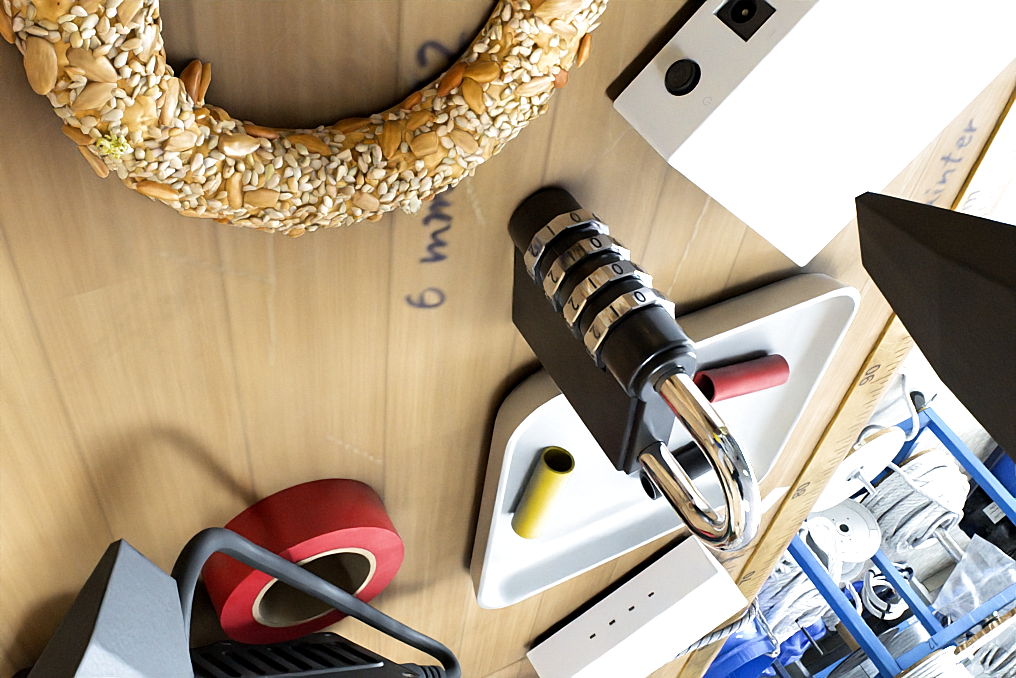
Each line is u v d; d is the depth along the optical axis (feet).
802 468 1.718
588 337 0.777
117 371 0.754
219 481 0.919
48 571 0.889
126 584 0.324
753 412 1.390
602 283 0.775
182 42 0.585
